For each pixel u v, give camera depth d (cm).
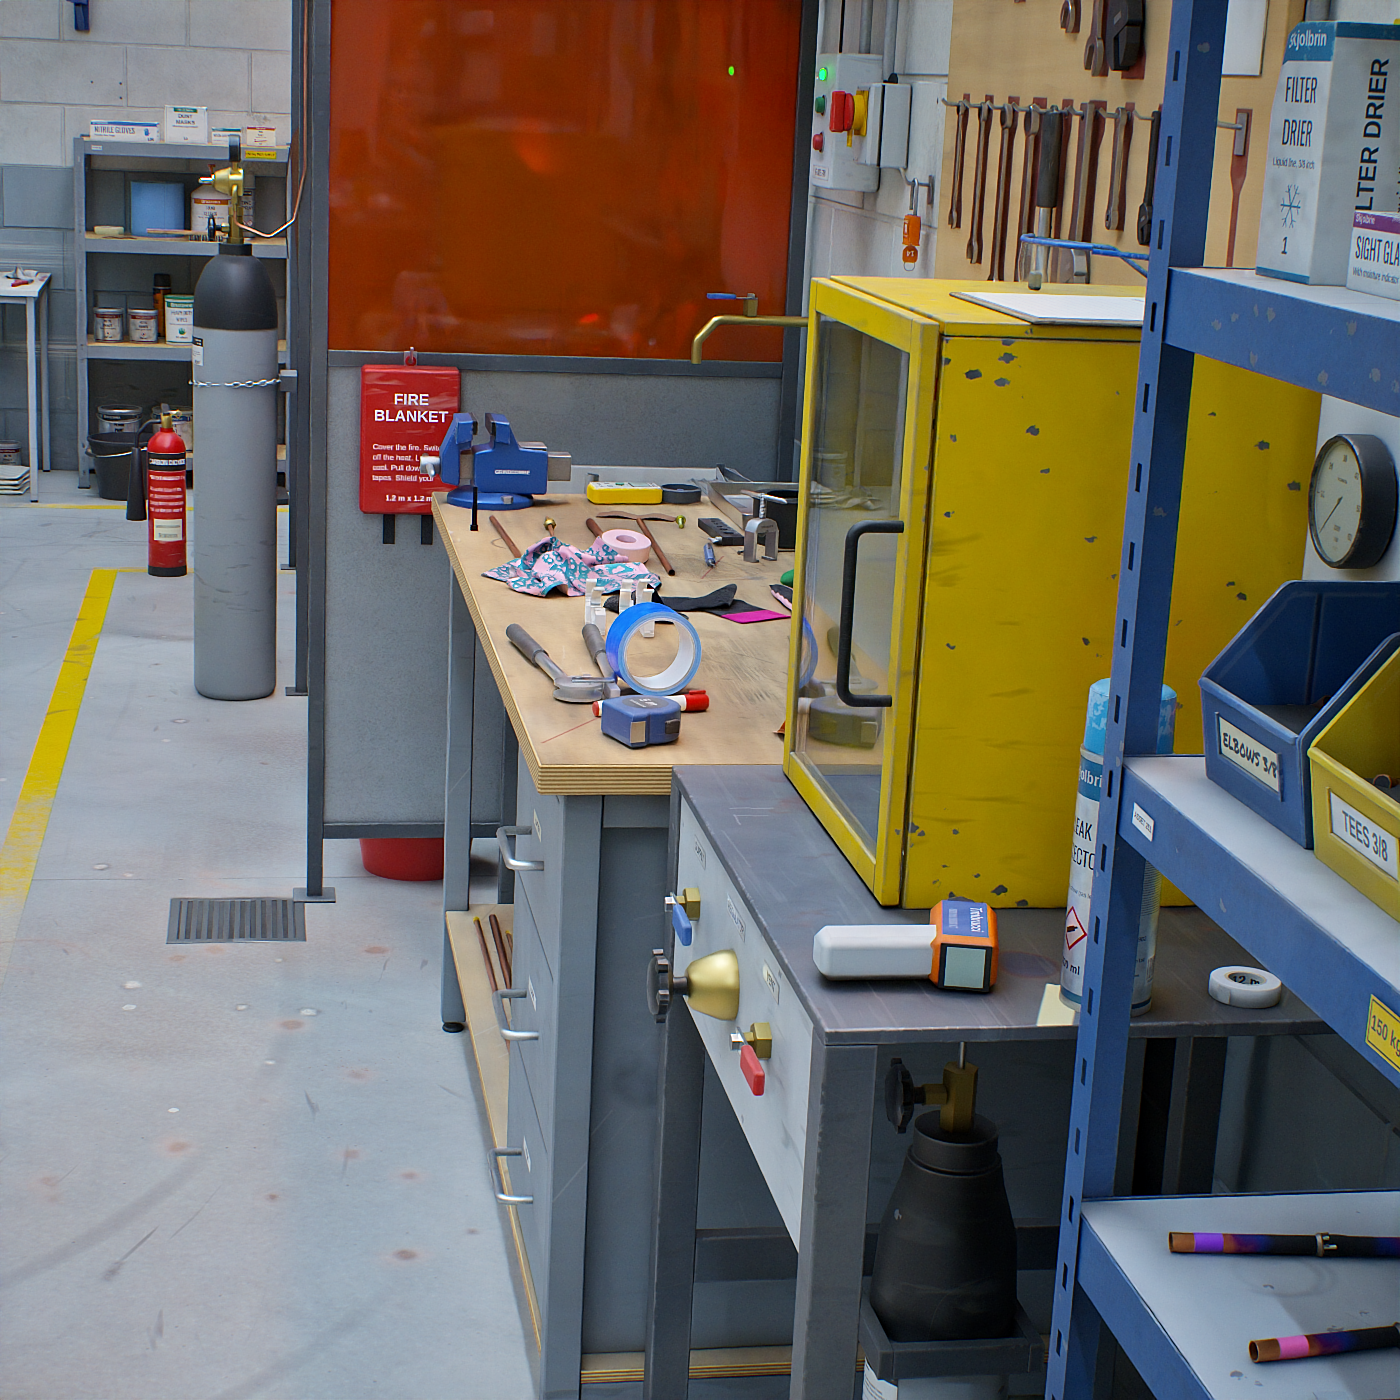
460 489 385.2
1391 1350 152.9
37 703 605.8
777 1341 271.8
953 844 198.4
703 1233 247.9
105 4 899.9
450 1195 353.0
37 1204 344.2
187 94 912.6
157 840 505.2
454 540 355.5
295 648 674.8
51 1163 357.0
